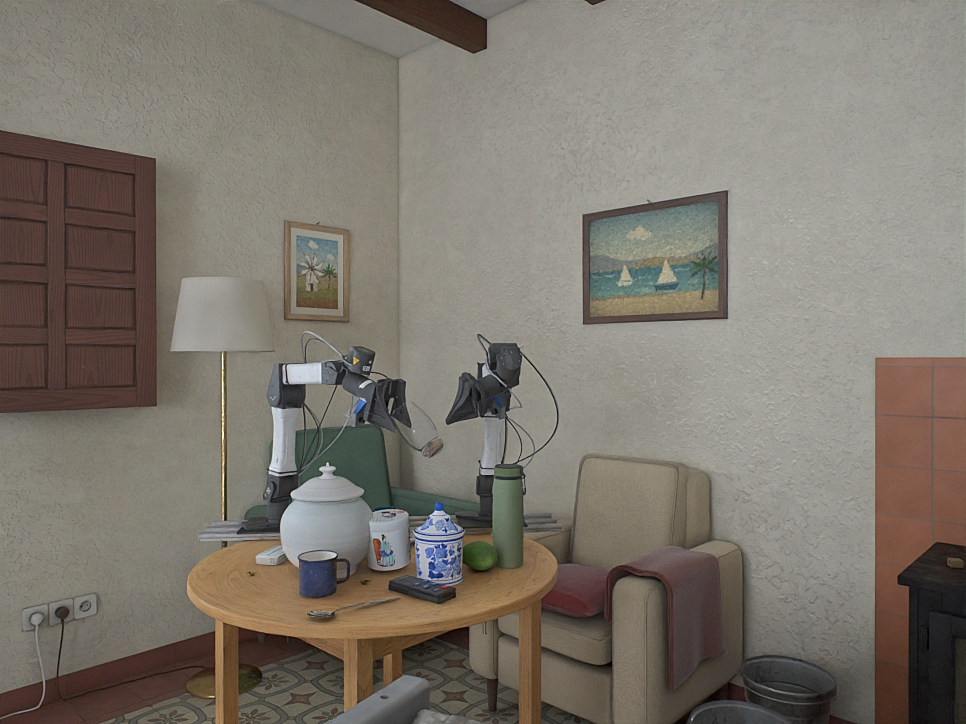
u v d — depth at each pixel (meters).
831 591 2.326
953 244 2.091
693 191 2.650
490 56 3.345
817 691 2.270
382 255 3.719
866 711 2.256
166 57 2.899
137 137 2.817
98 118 2.712
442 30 3.169
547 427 3.125
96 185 2.614
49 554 2.595
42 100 2.575
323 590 1.511
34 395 2.480
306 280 3.376
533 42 3.168
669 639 2.051
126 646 2.792
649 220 2.767
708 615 2.247
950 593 1.643
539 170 3.148
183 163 2.951
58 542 2.617
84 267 2.589
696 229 2.634
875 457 2.224
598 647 2.125
